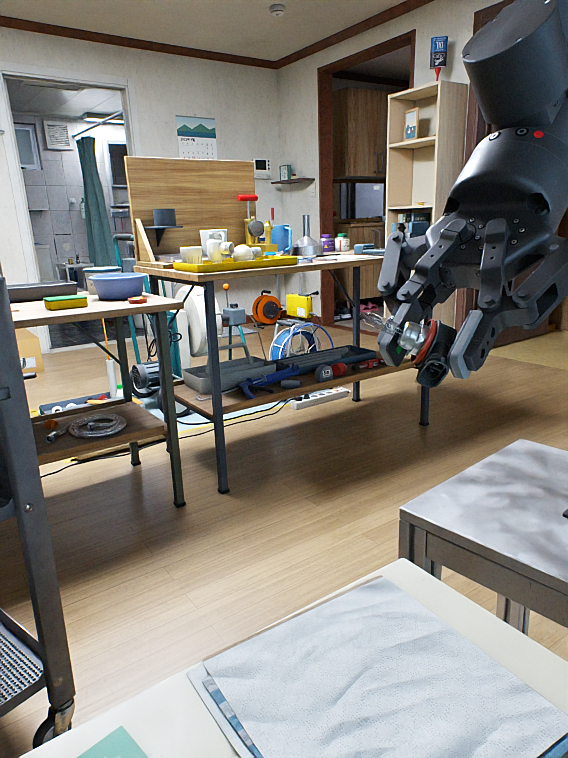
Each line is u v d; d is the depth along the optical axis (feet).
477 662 1.395
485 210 1.228
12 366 2.883
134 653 4.238
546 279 1.039
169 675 4.021
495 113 1.246
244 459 7.578
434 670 1.373
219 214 7.665
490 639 1.486
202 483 6.925
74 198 20.521
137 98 14.465
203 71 15.296
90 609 4.740
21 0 11.595
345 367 7.820
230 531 5.828
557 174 1.167
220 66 15.537
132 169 6.880
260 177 16.831
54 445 5.879
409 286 1.199
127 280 5.916
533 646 1.460
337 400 9.906
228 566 5.240
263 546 5.538
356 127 17.248
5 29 12.609
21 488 3.022
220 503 6.415
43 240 20.232
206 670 1.410
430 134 12.399
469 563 2.053
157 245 7.244
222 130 15.951
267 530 5.820
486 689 1.317
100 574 5.203
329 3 12.152
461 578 4.960
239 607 4.684
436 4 11.785
